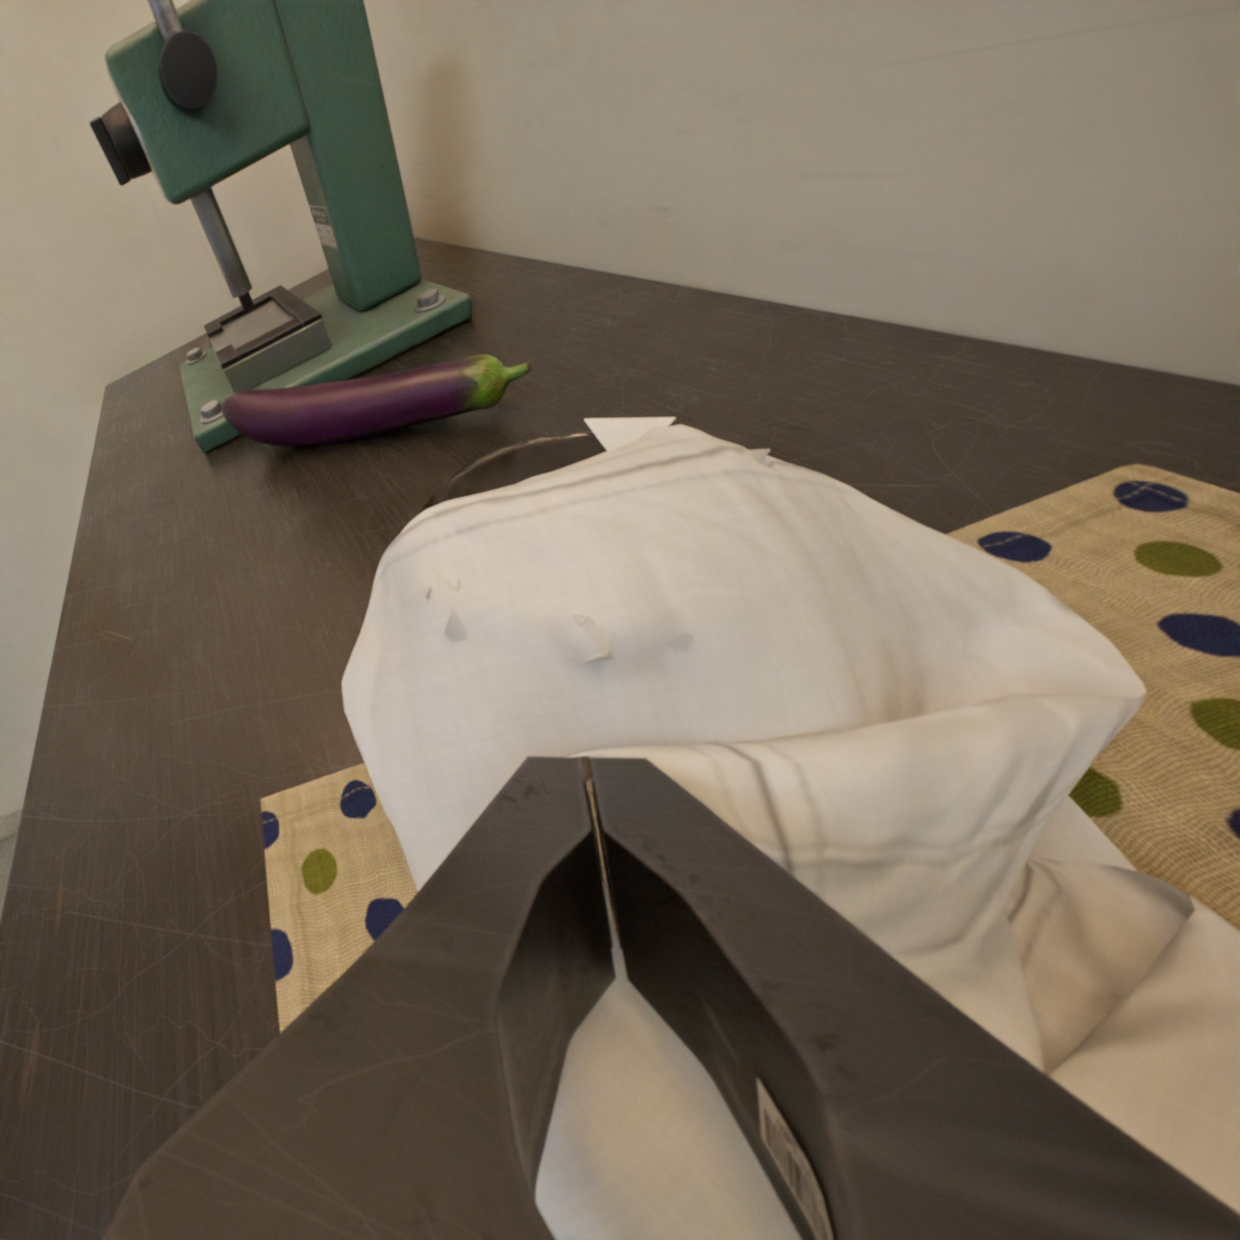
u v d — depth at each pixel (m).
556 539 0.105
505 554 0.109
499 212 0.526
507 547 0.109
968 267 0.230
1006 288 0.222
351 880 0.176
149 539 0.404
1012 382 0.212
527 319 0.416
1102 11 0.173
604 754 0.095
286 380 0.467
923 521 0.187
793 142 0.269
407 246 0.485
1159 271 0.185
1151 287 0.188
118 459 0.558
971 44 0.202
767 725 0.094
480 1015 0.055
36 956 0.202
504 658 0.104
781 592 0.094
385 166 0.445
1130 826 0.120
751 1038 0.053
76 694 0.305
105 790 0.246
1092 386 0.197
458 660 0.110
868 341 0.258
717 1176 0.076
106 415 0.695
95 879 0.215
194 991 0.172
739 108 0.285
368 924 0.165
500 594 0.105
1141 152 0.178
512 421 0.327
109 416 0.686
